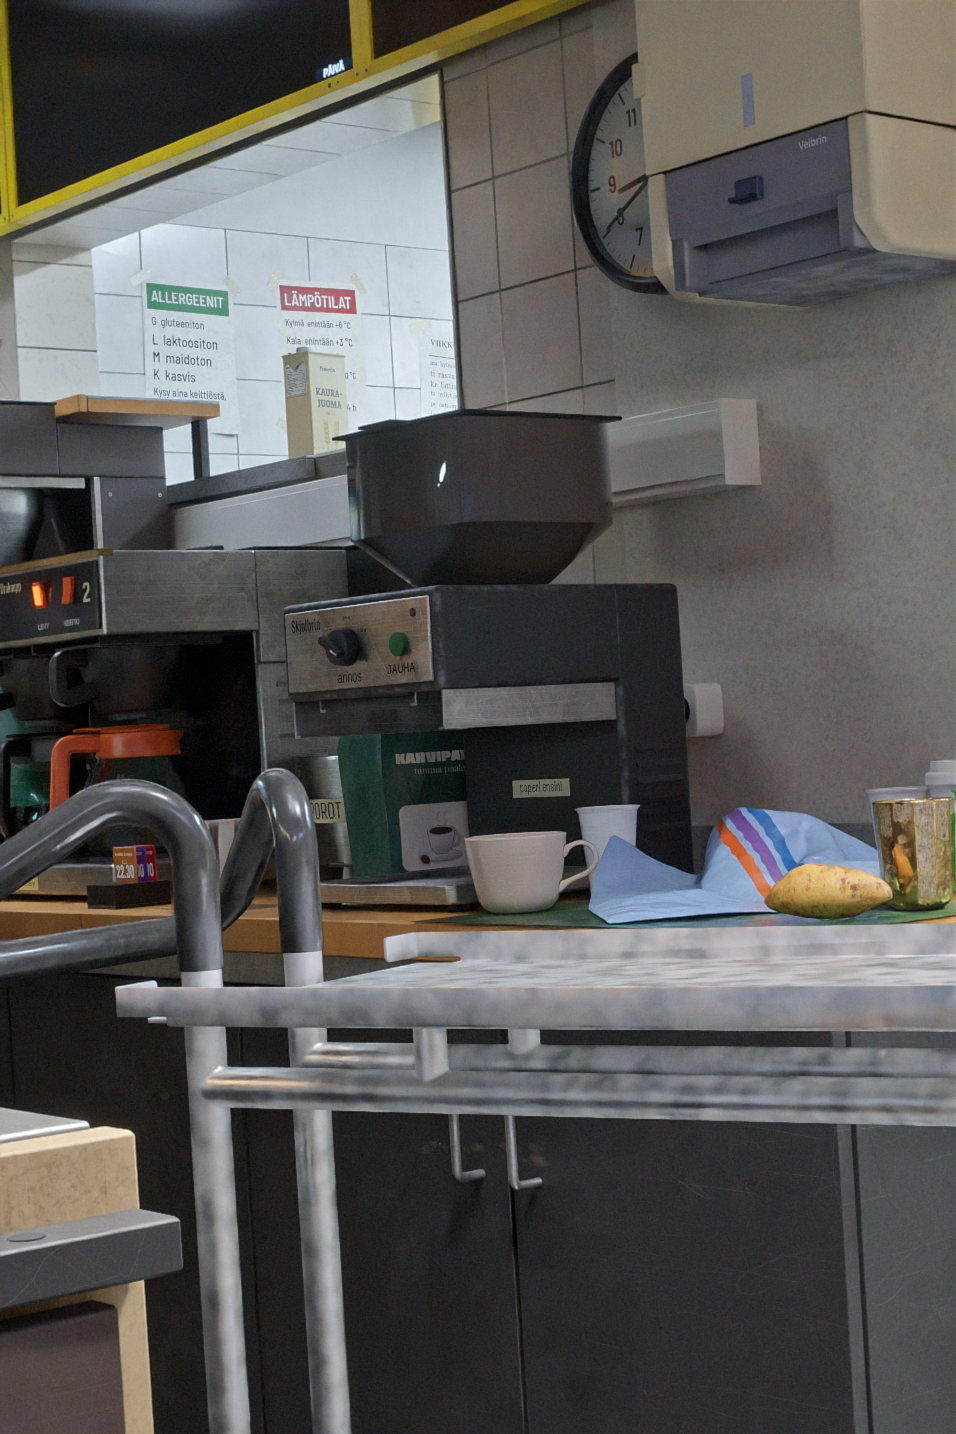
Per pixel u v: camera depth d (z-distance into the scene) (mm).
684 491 2963
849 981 1438
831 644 2862
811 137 2552
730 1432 2214
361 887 2722
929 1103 1314
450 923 2481
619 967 1610
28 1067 3167
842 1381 2108
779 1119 1363
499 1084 1448
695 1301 2242
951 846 2262
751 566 2954
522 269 3250
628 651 2779
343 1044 1646
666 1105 1392
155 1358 2960
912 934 1564
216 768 3397
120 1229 907
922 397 2743
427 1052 1474
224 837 3124
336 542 3494
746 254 2684
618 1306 2323
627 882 2624
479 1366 2486
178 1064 2893
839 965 1534
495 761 2937
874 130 2499
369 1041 2605
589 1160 2346
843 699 2851
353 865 2995
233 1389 1553
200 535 3751
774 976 1493
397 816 2937
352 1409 2656
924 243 2540
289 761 3335
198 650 3419
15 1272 877
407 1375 2578
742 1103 1369
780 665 2925
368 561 3526
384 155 5187
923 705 2760
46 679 3423
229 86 3609
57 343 4315
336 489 3482
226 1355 1552
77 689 3254
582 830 2654
